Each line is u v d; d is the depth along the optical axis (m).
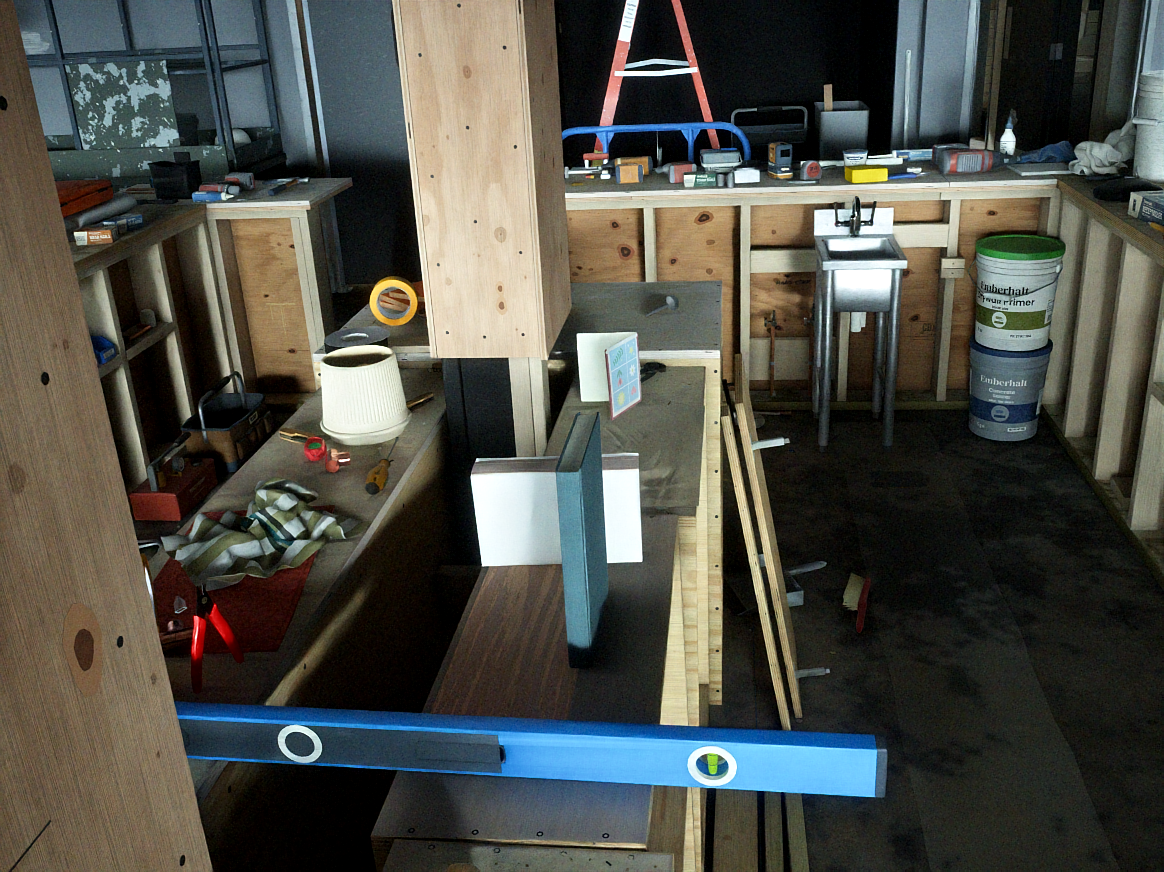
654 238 4.541
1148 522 3.484
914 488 3.940
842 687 2.880
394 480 1.882
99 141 5.906
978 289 4.183
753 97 8.151
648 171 4.705
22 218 0.527
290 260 4.865
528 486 1.515
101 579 0.593
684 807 1.712
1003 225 4.437
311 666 1.485
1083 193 3.904
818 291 4.385
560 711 1.260
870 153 7.323
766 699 2.849
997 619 3.137
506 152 1.909
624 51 6.730
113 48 6.503
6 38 0.516
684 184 4.410
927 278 4.554
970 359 4.302
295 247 4.692
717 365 2.342
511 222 1.955
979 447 4.241
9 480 0.518
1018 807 2.442
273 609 1.500
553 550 1.564
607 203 4.457
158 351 4.463
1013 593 3.261
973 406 4.335
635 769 1.130
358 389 1.990
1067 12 8.186
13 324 0.521
